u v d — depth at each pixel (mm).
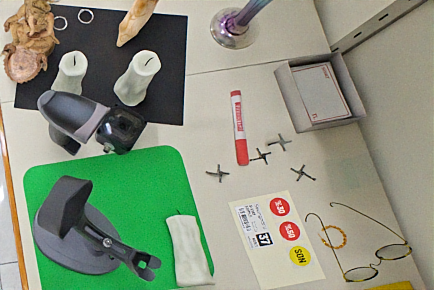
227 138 809
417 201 746
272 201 778
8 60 820
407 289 740
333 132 810
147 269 646
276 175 791
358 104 785
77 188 580
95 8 875
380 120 786
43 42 788
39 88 833
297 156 799
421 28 703
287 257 754
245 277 748
